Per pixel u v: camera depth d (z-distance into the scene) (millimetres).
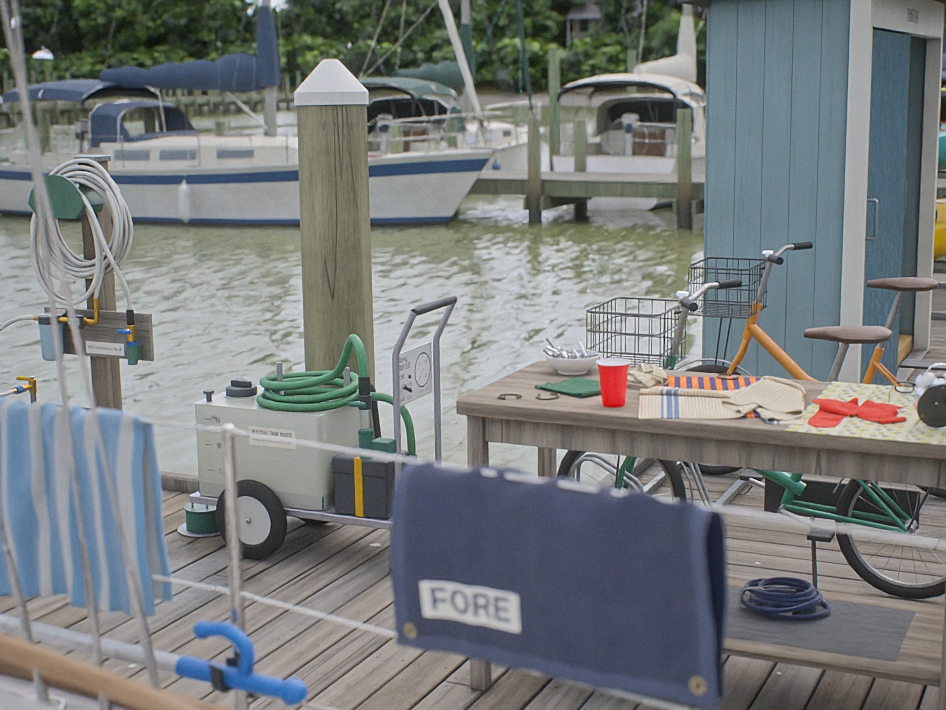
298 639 4515
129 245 5869
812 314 6703
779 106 6597
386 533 5564
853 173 6485
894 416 3679
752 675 4198
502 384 4160
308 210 5782
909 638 3834
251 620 4681
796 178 6623
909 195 8925
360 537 5524
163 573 2609
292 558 5285
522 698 4063
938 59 8687
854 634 3867
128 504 2555
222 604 4827
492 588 2093
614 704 4015
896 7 6991
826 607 4044
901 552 5254
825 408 3740
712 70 6699
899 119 7385
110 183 5795
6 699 1858
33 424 2651
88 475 2618
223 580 5057
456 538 2114
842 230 6576
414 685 4161
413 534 2145
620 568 1944
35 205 5807
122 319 5948
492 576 2089
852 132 6455
